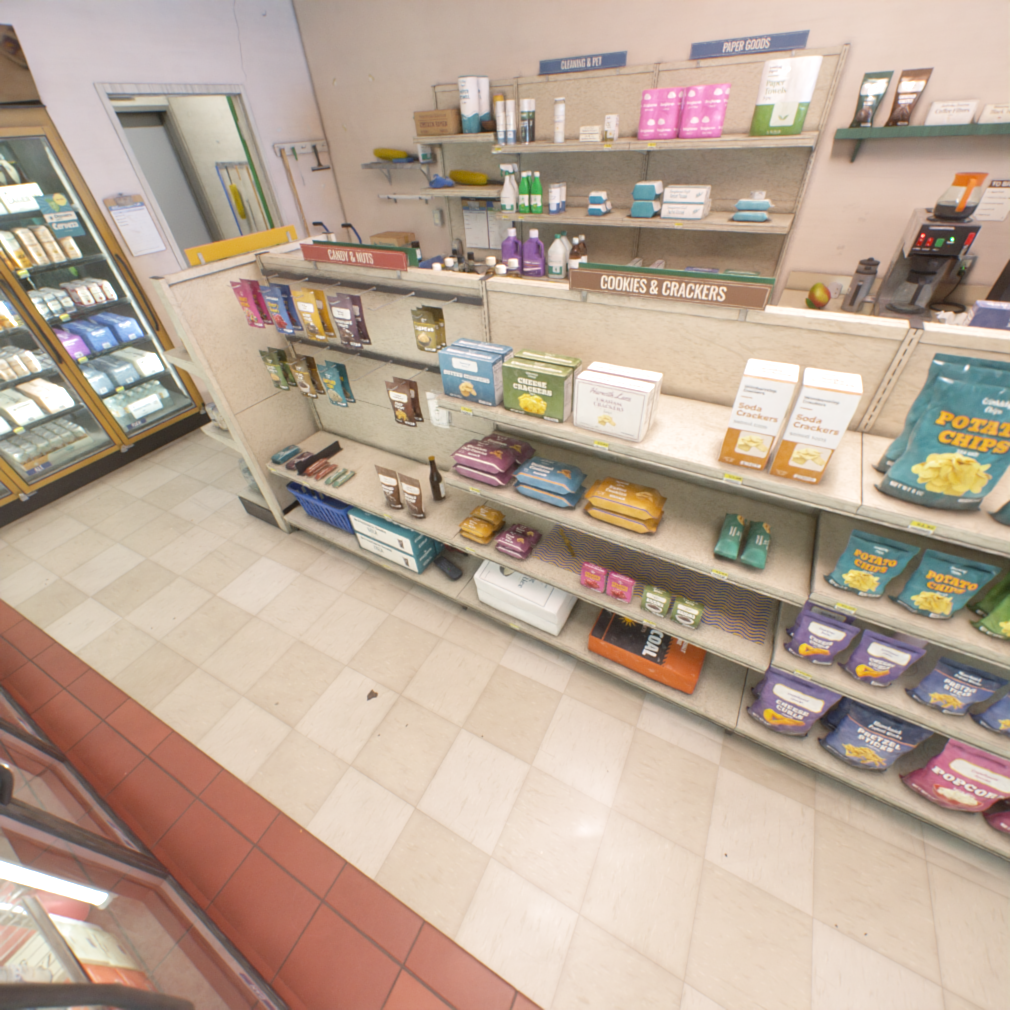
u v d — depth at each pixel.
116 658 2.104
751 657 1.430
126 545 2.685
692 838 1.484
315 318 1.779
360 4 3.163
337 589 2.353
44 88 2.483
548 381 1.284
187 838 1.544
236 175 5.002
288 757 1.736
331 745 1.762
